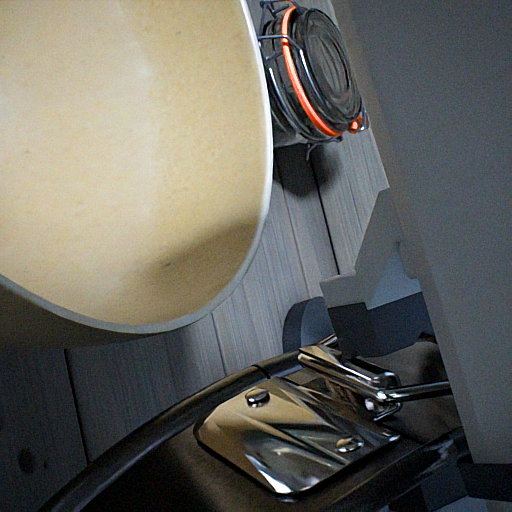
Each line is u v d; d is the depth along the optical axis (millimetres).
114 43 314
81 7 313
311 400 168
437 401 161
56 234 297
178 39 308
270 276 525
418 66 107
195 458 163
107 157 309
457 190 106
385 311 154
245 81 298
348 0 115
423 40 104
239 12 299
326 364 169
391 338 154
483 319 109
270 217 545
